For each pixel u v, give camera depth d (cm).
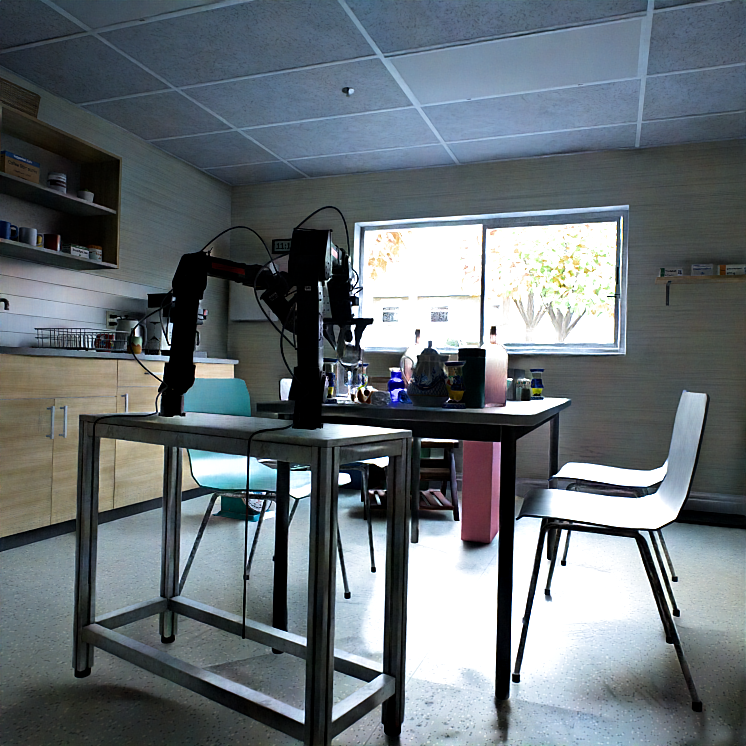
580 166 437.8
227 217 531.8
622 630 210.6
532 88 341.1
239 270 186.2
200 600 227.9
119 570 259.4
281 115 387.6
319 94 357.1
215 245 516.8
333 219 502.9
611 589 251.9
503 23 280.9
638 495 234.5
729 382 403.9
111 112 389.9
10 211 340.7
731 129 390.9
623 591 249.8
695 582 263.5
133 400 348.1
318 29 289.8
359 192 495.4
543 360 444.4
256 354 525.6
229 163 479.3
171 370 172.9
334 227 502.5
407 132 409.3
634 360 423.7
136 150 429.9
